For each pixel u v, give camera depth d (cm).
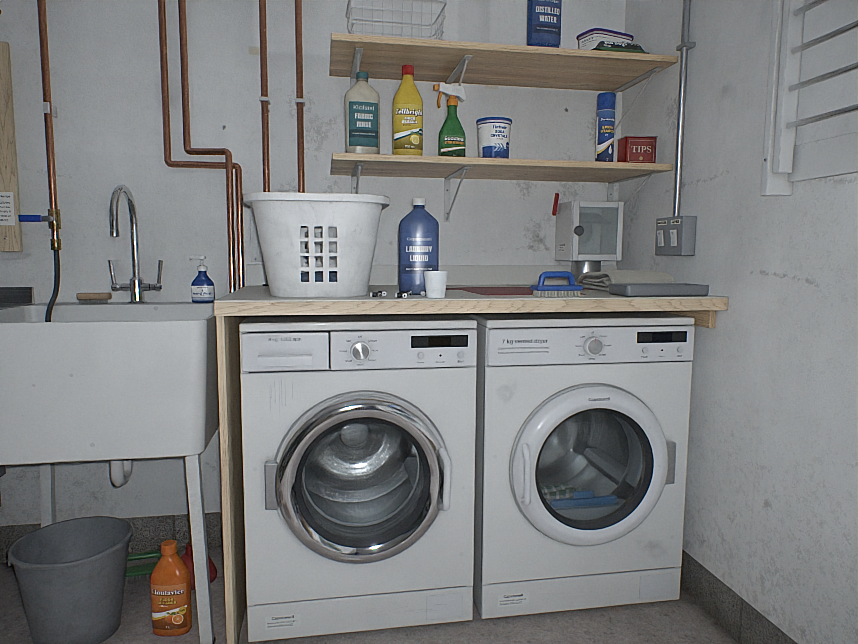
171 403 149.3
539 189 220.3
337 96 204.8
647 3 204.0
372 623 165.3
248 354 151.4
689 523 184.4
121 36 191.7
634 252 214.6
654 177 201.2
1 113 184.8
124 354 145.5
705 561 176.9
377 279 212.2
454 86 183.9
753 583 157.2
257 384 153.0
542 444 163.7
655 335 169.8
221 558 207.0
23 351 141.6
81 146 193.1
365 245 153.5
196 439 152.4
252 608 159.1
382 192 210.8
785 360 145.3
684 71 179.7
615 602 177.5
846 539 129.0
